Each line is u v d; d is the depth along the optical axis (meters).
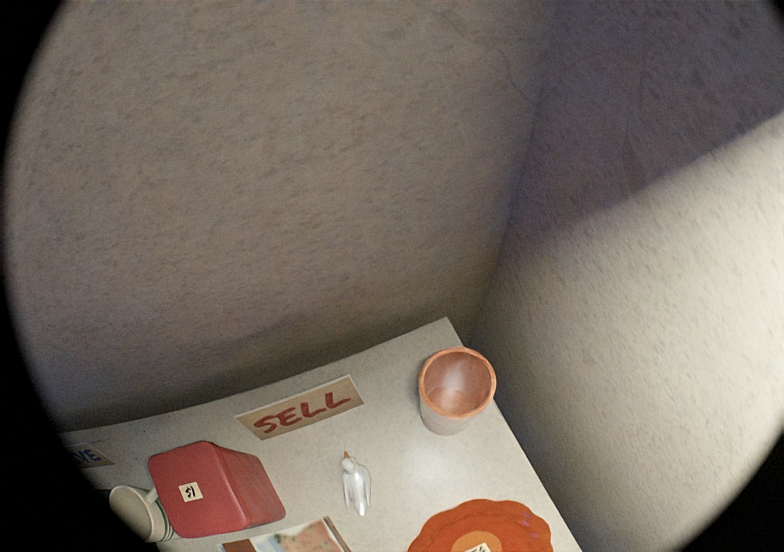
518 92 0.304
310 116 0.239
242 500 0.261
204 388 0.457
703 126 0.171
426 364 0.315
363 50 0.220
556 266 0.388
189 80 0.179
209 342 0.377
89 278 0.230
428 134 0.298
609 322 0.324
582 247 0.335
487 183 0.382
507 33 0.252
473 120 0.307
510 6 0.234
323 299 0.410
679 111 0.185
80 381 0.314
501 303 0.564
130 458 0.345
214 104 0.199
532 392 0.555
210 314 0.342
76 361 0.286
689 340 0.225
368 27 0.209
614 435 0.352
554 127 0.315
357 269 0.395
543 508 0.344
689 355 0.227
